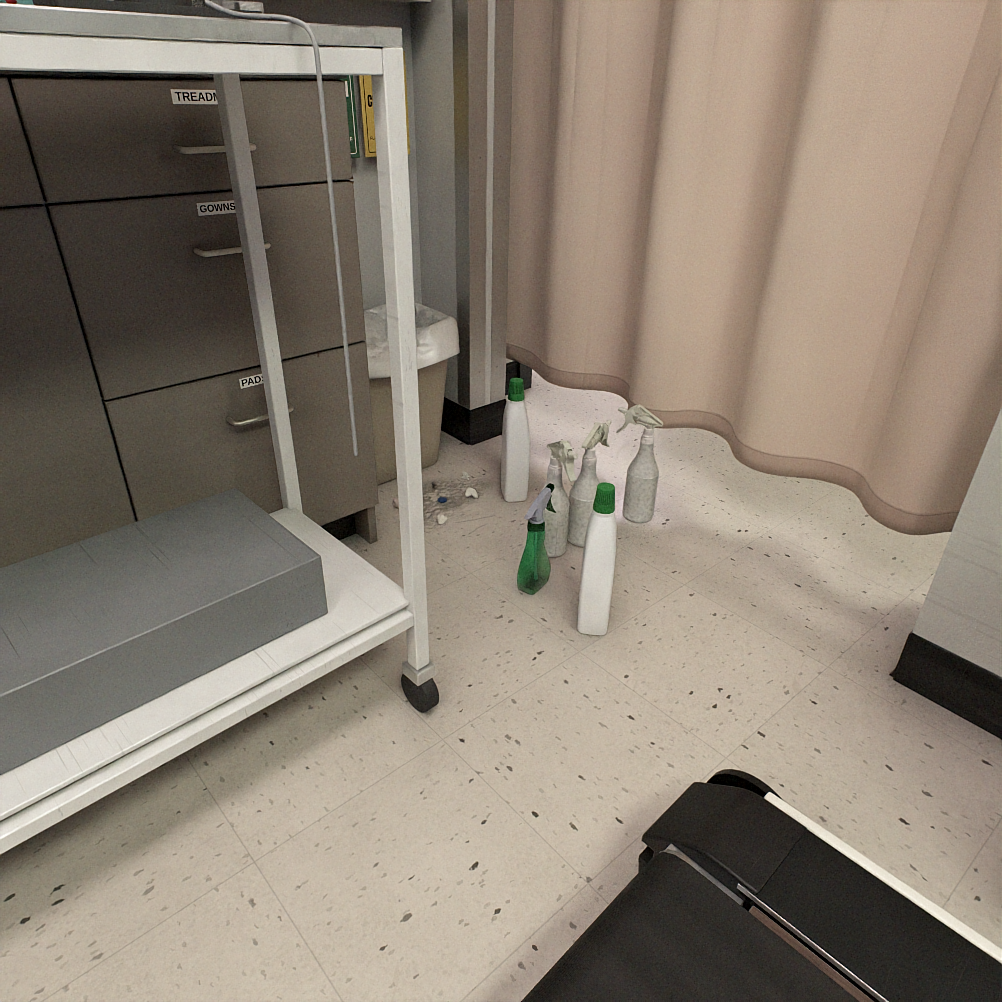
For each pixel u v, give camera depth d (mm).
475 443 2031
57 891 951
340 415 1403
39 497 1112
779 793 1094
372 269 1847
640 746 1160
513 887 962
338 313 1315
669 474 1911
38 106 934
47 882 961
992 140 4016
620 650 1343
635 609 1443
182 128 1044
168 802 1059
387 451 1792
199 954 888
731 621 1420
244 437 1290
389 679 1269
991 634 1159
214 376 1217
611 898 953
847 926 753
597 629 1360
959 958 732
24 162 946
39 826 814
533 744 1158
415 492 1004
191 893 949
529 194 1926
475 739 1163
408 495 998
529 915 933
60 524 1147
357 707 1214
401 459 978
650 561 1581
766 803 865
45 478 1107
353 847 1005
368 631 1068
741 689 1269
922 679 1265
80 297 1043
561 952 896
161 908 933
